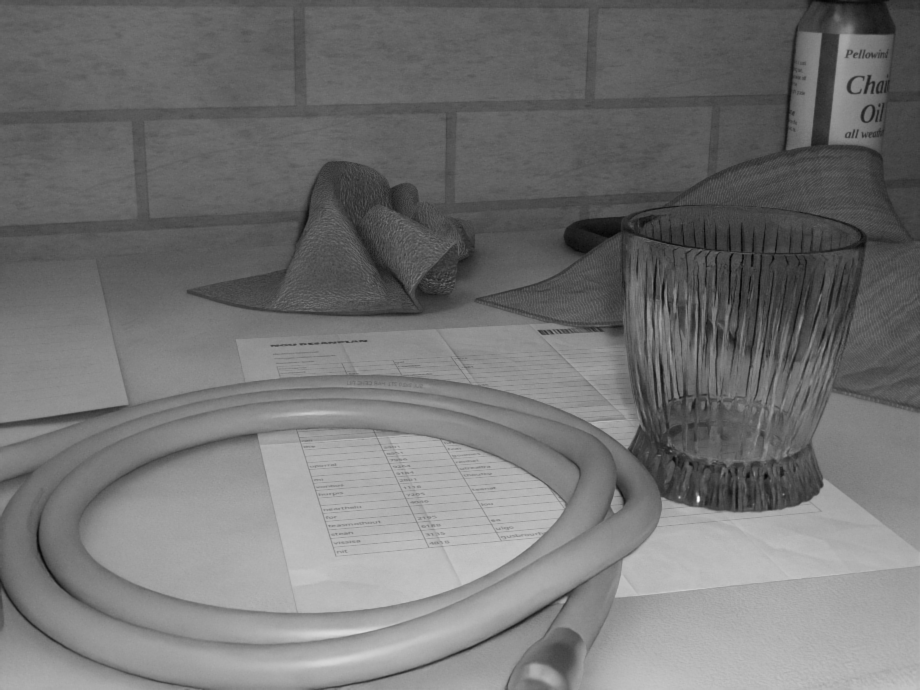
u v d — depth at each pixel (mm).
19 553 383
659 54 962
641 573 404
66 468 452
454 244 708
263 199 886
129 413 503
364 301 700
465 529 433
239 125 865
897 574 407
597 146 966
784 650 361
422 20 889
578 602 356
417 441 511
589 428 493
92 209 846
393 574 400
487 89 921
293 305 691
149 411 509
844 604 387
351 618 349
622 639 365
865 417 548
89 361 599
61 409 531
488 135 931
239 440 509
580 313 687
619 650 359
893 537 433
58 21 806
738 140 1008
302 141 884
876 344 634
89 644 342
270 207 889
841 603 388
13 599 368
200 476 473
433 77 904
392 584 394
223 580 395
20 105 812
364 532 429
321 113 883
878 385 586
